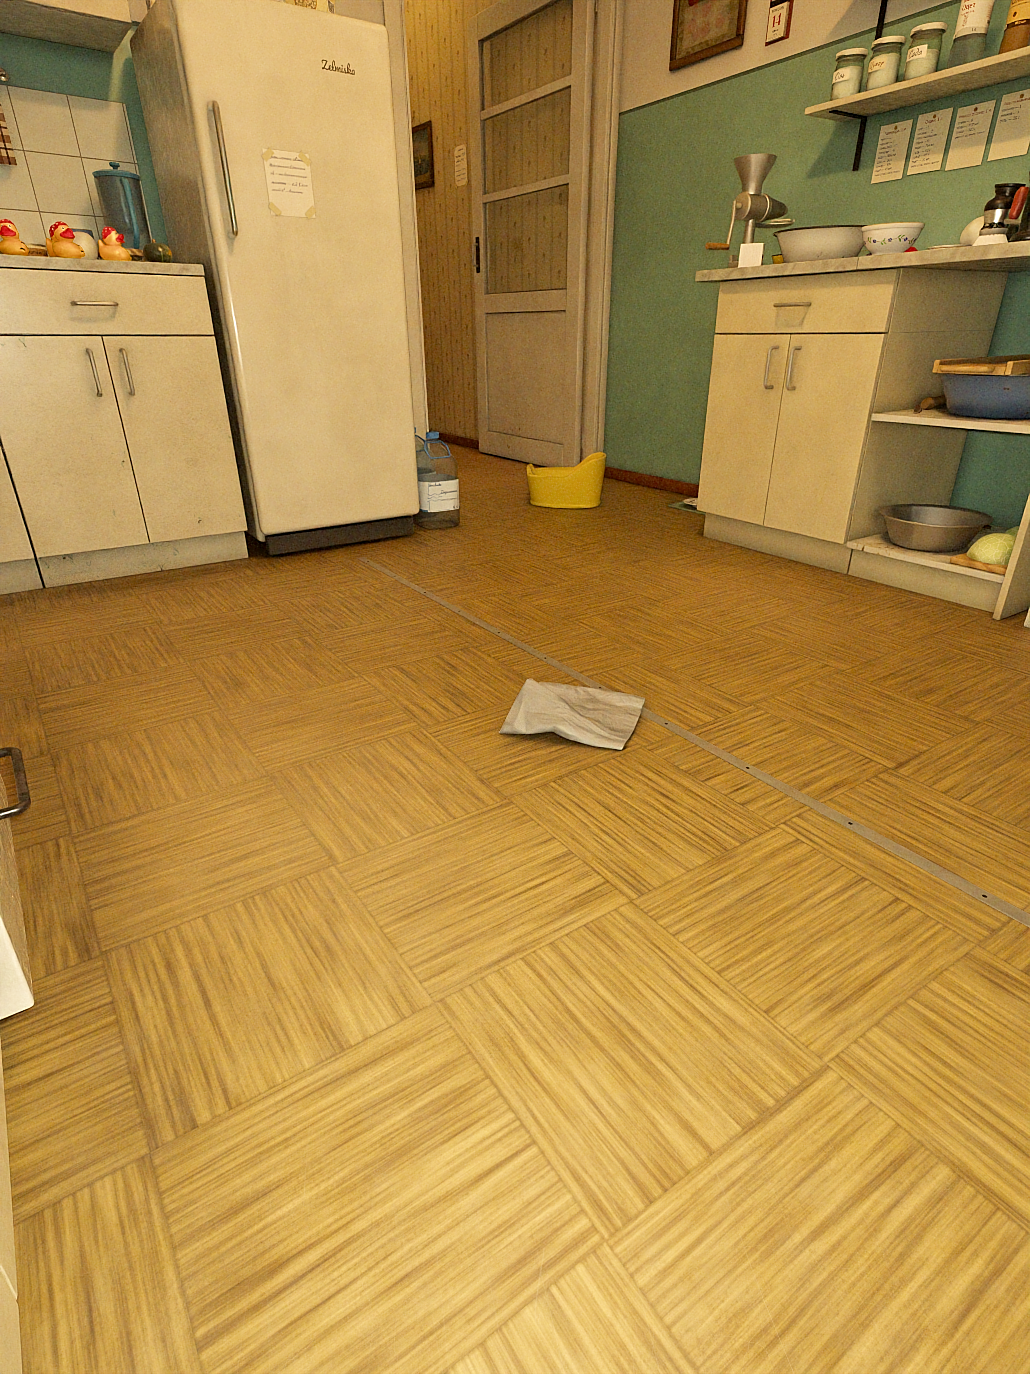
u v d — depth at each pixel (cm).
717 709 152.4
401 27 272.2
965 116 225.1
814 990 87.8
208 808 121.7
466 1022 83.9
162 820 118.8
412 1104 75.2
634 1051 80.5
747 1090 76.4
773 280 225.6
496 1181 68.5
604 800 123.1
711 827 116.4
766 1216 65.8
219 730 145.3
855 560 231.7
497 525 296.7
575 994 87.3
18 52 221.3
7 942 73.9
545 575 236.1
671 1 295.1
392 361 249.3
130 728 146.3
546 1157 70.4
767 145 277.0
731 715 150.0
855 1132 72.6
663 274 329.6
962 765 132.6
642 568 242.4
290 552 261.5
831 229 211.5
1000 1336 58.5
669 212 319.2
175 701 156.8
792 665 172.1
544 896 102.3
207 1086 77.2
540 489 323.2
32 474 209.9
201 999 87.1
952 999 86.8
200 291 216.5
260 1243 64.1
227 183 202.9
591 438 385.5
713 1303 60.1
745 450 248.5
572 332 372.7
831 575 234.2
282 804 122.5
